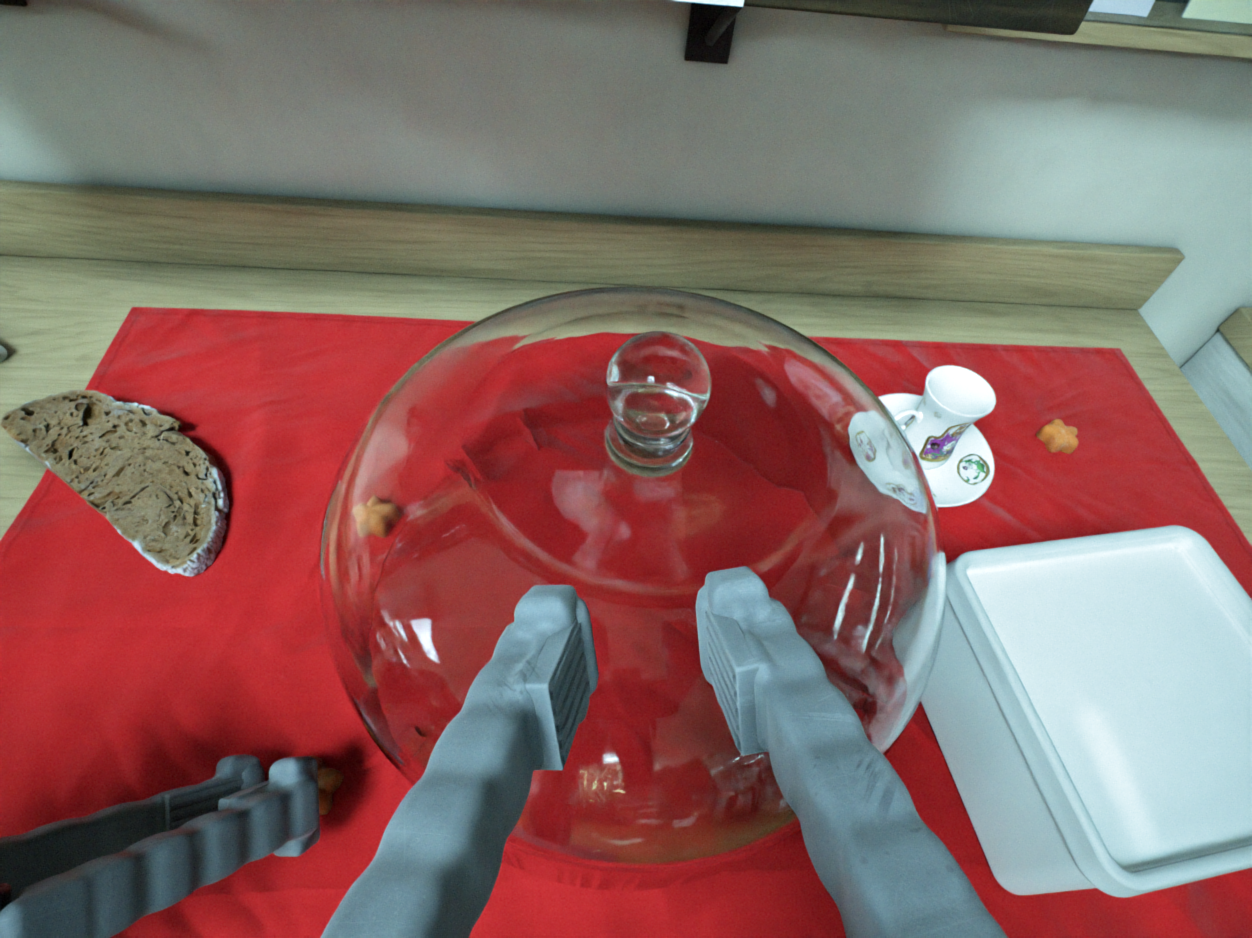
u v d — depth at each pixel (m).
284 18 0.428
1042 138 0.513
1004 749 0.314
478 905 0.124
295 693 0.362
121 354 0.490
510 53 0.450
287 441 0.455
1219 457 0.532
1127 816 0.282
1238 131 0.514
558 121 0.487
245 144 0.492
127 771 0.333
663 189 0.534
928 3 0.225
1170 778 0.293
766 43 0.451
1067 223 0.574
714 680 0.184
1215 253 0.606
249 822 0.264
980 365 0.569
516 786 0.144
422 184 0.522
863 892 0.103
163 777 0.332
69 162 0.497
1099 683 0.316
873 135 0.505
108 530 0.407
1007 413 0.538
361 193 0.526
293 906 0.307
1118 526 0.480
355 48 0.444
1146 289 0.616
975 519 0.472
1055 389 0.560
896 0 0.224
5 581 0.383
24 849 0.257
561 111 0.482
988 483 0.476
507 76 0.461
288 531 0.418
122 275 0.540
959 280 0.599
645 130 0.495
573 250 0.558
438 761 0.138
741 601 0.175
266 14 0.426
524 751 0.151
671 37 0.446
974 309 0.615
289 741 0.347
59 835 0.265
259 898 0.307
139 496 0.407
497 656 0.173
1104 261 0.589
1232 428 0.665
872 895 0.101
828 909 0.325
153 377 0.480
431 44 0.444
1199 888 0.346
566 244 0.553
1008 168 0.531
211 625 0.379
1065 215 0.568
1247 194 0.559
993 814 0.328
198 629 0.377
